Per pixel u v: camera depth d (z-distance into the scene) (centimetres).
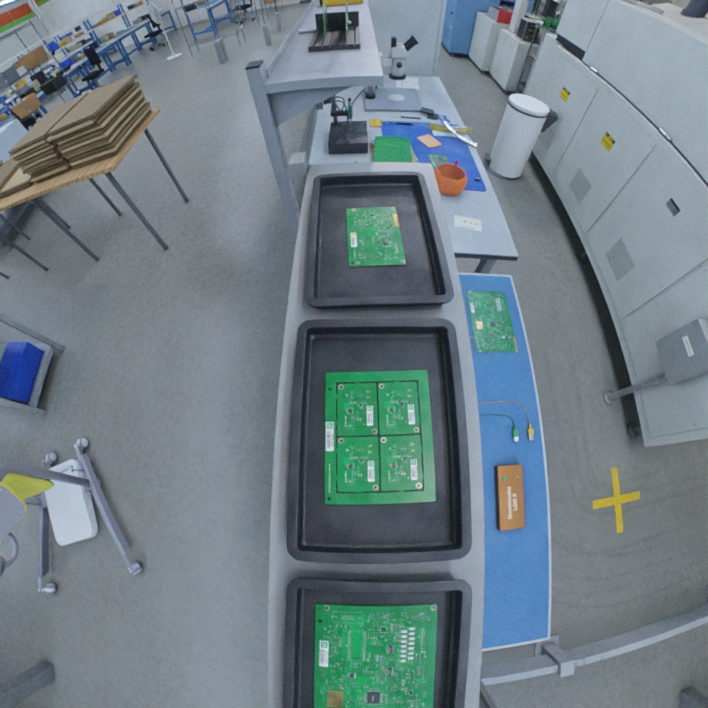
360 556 25.6
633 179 121.9
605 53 114.7
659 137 97.9
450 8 318.7
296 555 25.9
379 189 47.1
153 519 142.4
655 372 119.9
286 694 19.8
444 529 27.8
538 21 229.2
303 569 27.3
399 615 24.4
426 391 33.6
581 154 161.8
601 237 157.9
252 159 260.3
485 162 241.0
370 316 38.3
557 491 136.5
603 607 106.7
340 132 113.1
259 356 178.3
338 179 46.6
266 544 137.1
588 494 133.4
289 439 32.9
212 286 201.0
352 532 28.3
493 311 81.6
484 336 78.8
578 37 130.5
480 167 108.1
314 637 23.9
